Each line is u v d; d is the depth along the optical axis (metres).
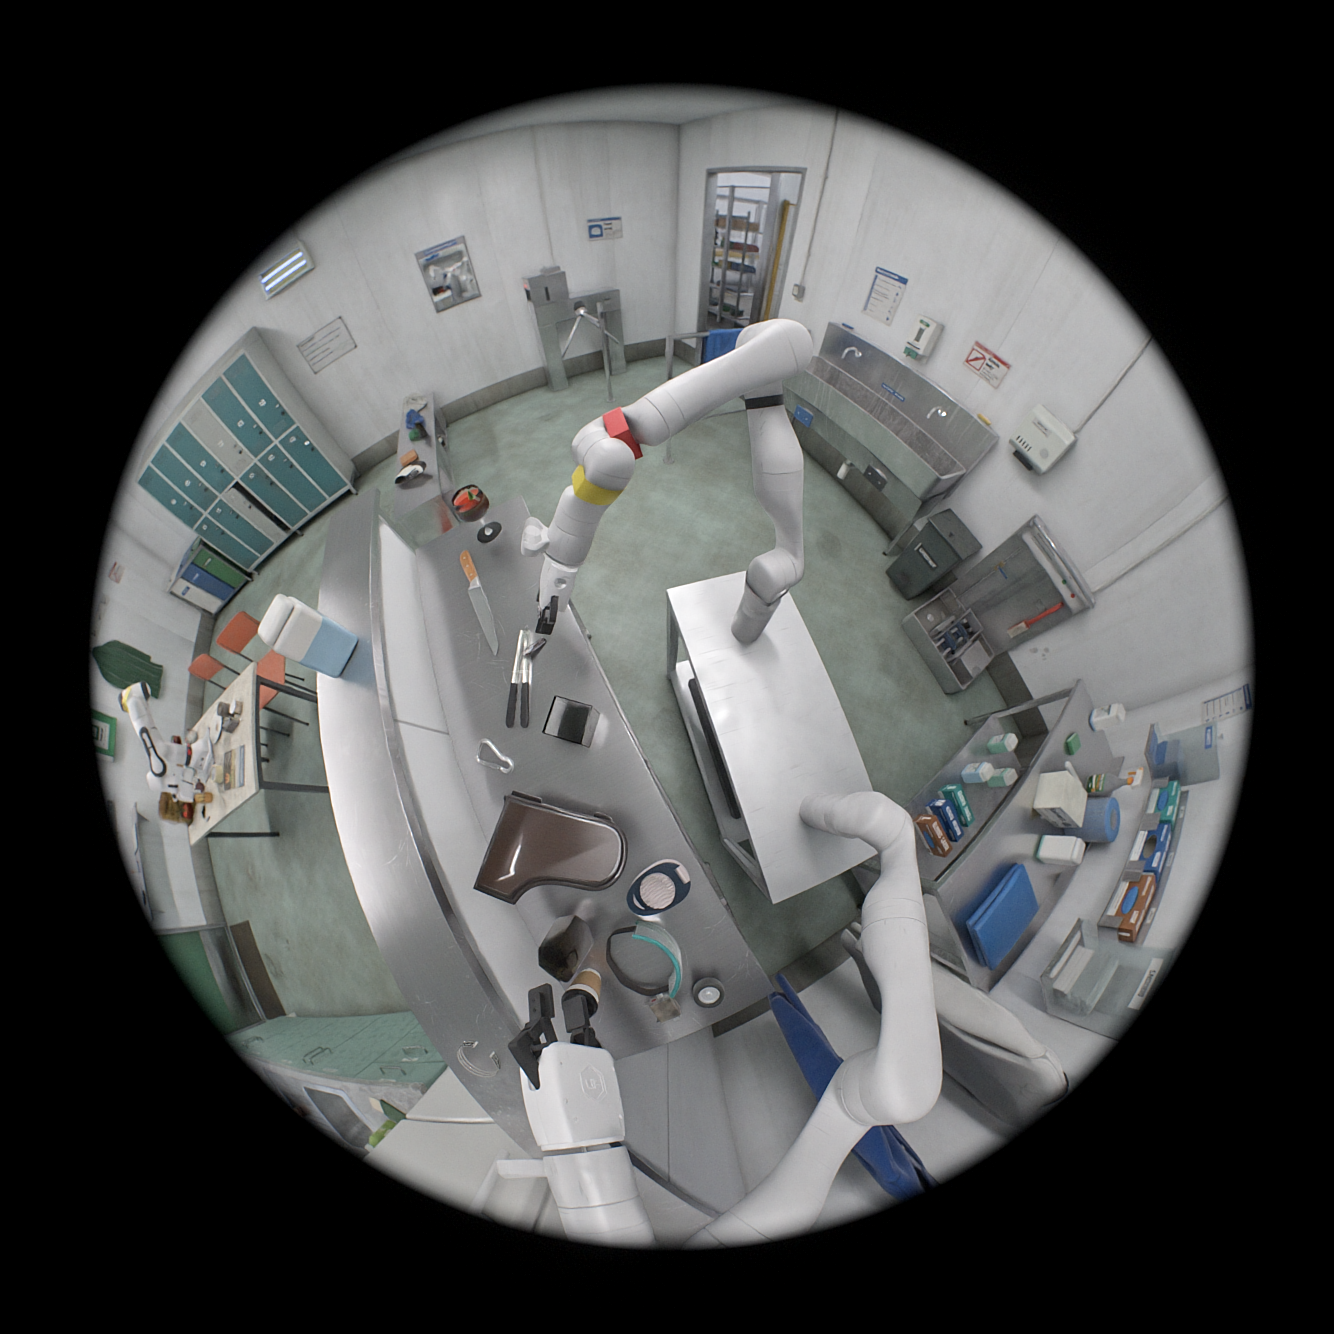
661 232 1.725
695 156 0.866
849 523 2.206
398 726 0.496
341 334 1.238
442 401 2.449
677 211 1.523
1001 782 1.232
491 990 0.309
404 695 0.555
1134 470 0.483
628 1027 0.442
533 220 1.245
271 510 1.766
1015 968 0.488
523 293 1.882
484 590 0.759
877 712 1.723
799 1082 0.569
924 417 1.365
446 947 0.315
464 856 0.496
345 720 0.418
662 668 1.793
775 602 0.732
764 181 2.606
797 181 1.215
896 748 1.652
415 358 1.898
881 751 1.647
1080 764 0.770
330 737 0.406
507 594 0.754
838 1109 0.134
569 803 0.600
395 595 0.652
